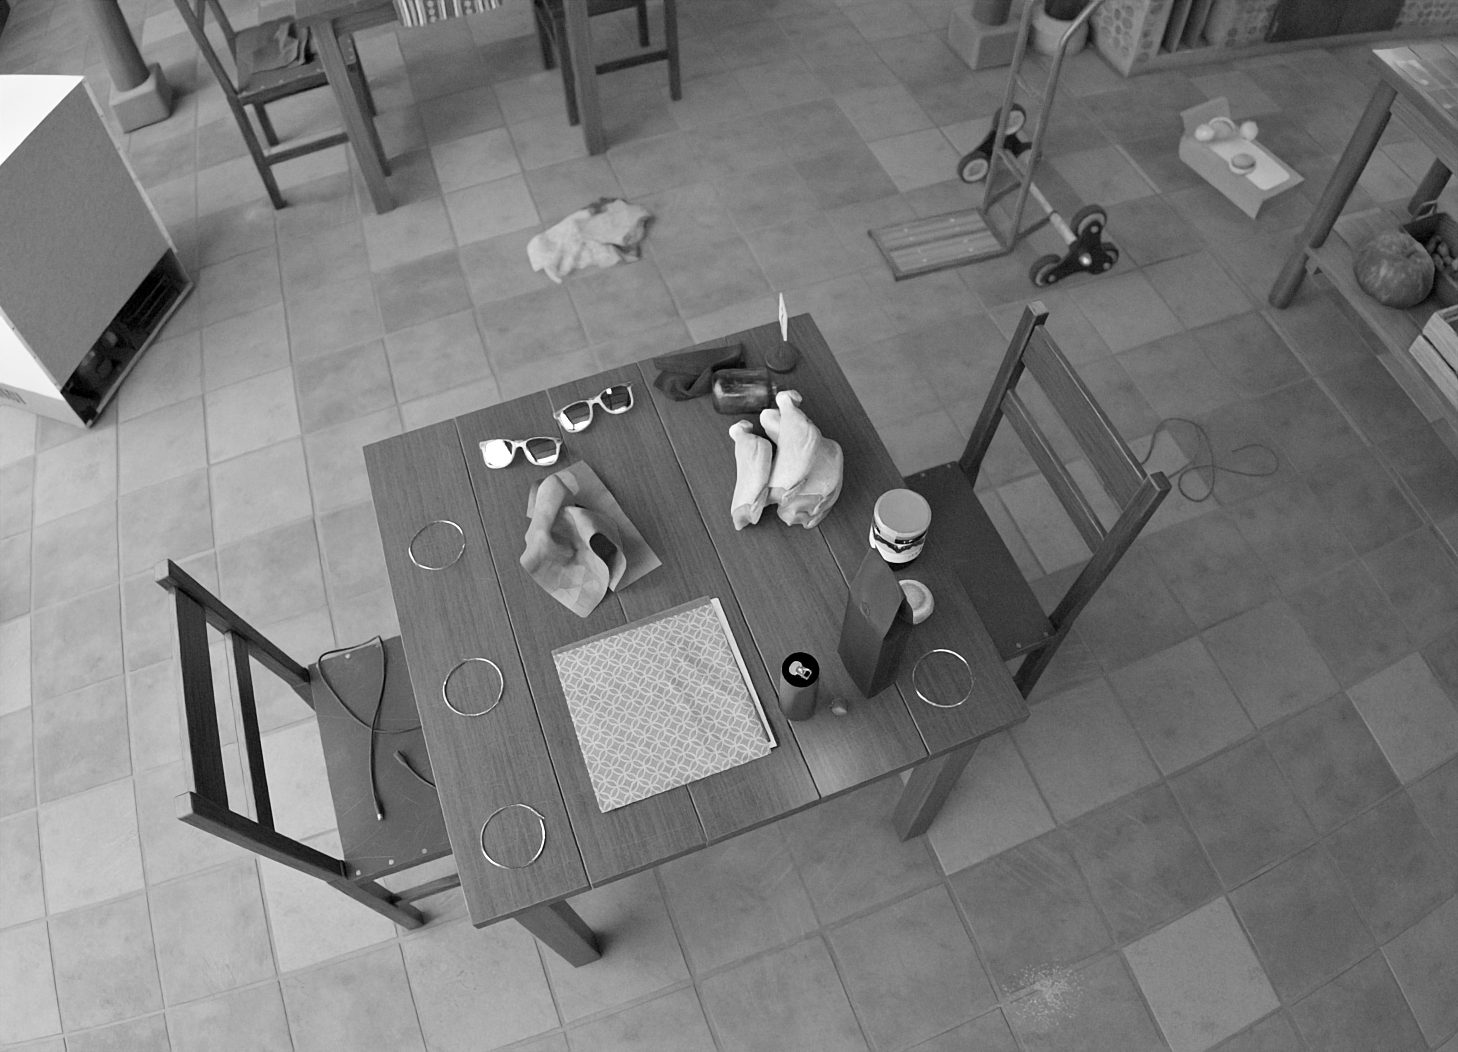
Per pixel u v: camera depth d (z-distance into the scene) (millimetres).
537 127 3323
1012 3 3774
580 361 2763
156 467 2583
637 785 1375
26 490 2546
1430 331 2368
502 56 3563
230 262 3001
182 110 3466
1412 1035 1807
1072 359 2773
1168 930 1963
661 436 1693
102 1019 1831
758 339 1807
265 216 3113
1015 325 2838
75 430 2655
